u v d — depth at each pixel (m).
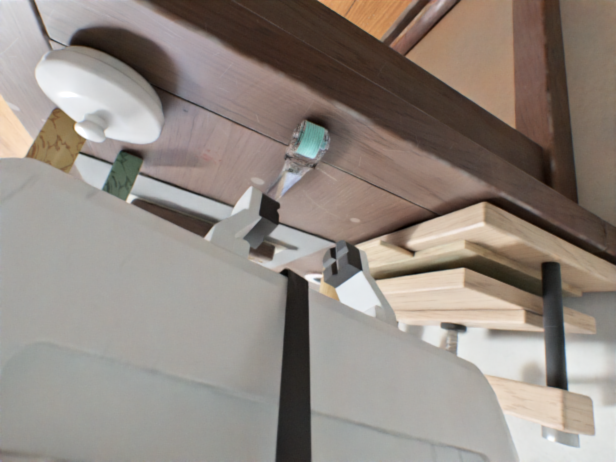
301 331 0.085
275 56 0.169
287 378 0.070
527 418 0.230
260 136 0.226
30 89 0.230
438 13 0.781
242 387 0.071
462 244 0.258
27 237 0.060
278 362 0.080
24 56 0.197
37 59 0.197
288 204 0.329
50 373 0.053
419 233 0.288
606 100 0.376
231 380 0.070
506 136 0.321
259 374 0.075
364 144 0.209
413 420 0.098
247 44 0.164
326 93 0.179
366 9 0.874
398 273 0.351
